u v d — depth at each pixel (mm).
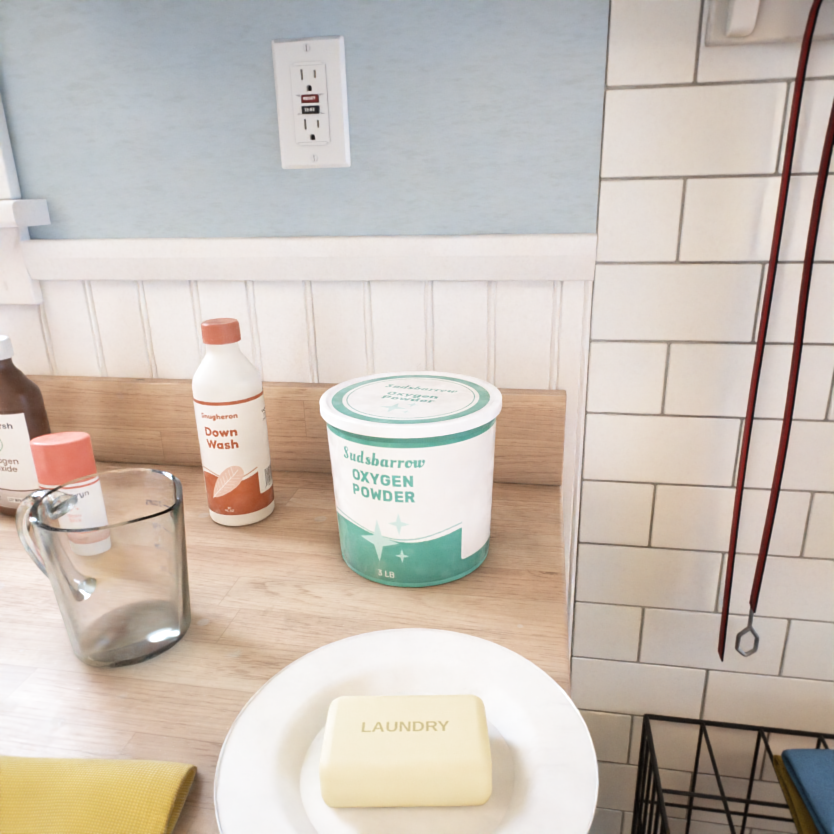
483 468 535
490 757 347
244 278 707
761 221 615
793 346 622
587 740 367
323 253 676
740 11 534
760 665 761
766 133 591
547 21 593
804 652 746
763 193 607
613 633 781
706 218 622
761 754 799
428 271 668
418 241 655
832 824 600
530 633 485
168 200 708
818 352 642
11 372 639
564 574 557
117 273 729
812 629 736
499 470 716
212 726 410
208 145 681
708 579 738
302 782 364
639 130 608
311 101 644
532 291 671
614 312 664
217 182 692
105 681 449
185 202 705
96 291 757
